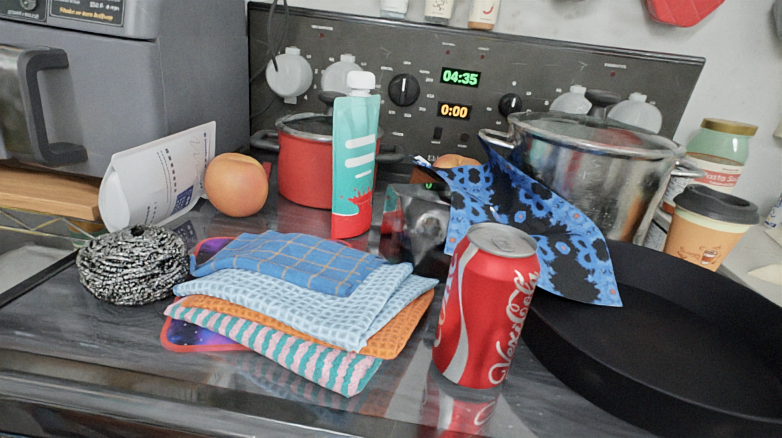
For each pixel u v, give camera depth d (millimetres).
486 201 596
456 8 740
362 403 301
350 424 281
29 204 525
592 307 440
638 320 427
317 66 735
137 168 426
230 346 333
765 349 392
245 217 552
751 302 415
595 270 462
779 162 778
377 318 329
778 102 739
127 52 452
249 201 520
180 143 487
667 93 683
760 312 407
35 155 441
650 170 480
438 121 748
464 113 735
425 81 723
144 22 456
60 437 279
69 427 277
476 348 300
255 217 555
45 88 477
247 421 275
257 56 741
